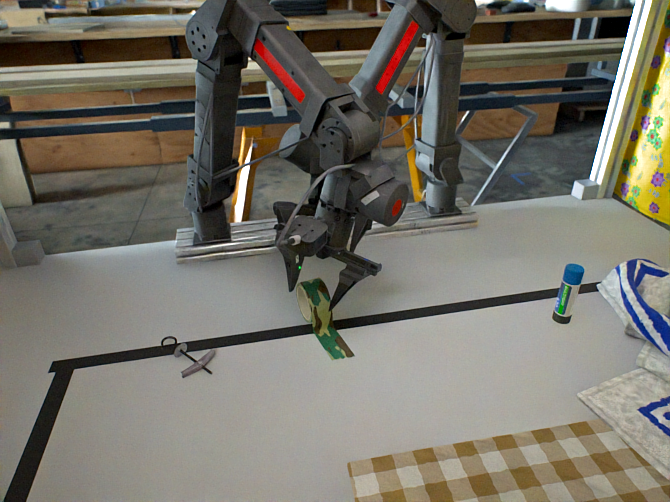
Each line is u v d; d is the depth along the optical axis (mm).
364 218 781
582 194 1101
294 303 795
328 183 663
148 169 3526
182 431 580
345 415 595
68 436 578
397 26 770
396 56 788
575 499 495
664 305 736
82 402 623
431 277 852
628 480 512
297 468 534
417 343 705
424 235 984
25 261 910
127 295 826
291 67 618
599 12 3192
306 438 567
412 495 503
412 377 647
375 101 805
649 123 1011
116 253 949
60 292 838
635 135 1059
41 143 3385
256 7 634
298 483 518
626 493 499
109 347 713
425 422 583
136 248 965
